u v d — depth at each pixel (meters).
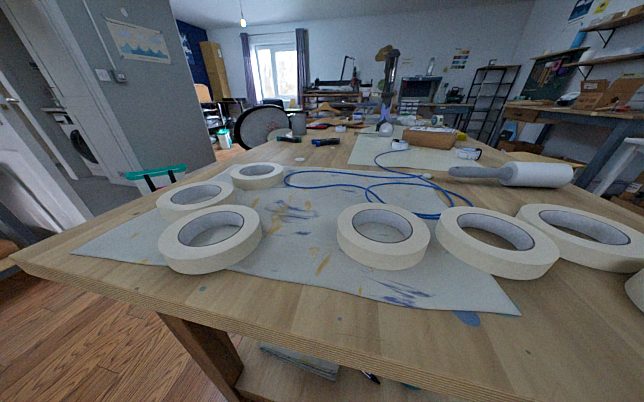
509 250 0.214
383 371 0.160
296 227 0.295
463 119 4.191
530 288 0.201
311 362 0.622
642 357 0.148
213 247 0.220
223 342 0.520
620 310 0.180
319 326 0.169
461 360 0.147
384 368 0.157
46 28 1.730
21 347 0.919
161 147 2.295
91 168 2.810
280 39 4.387
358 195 0.387
